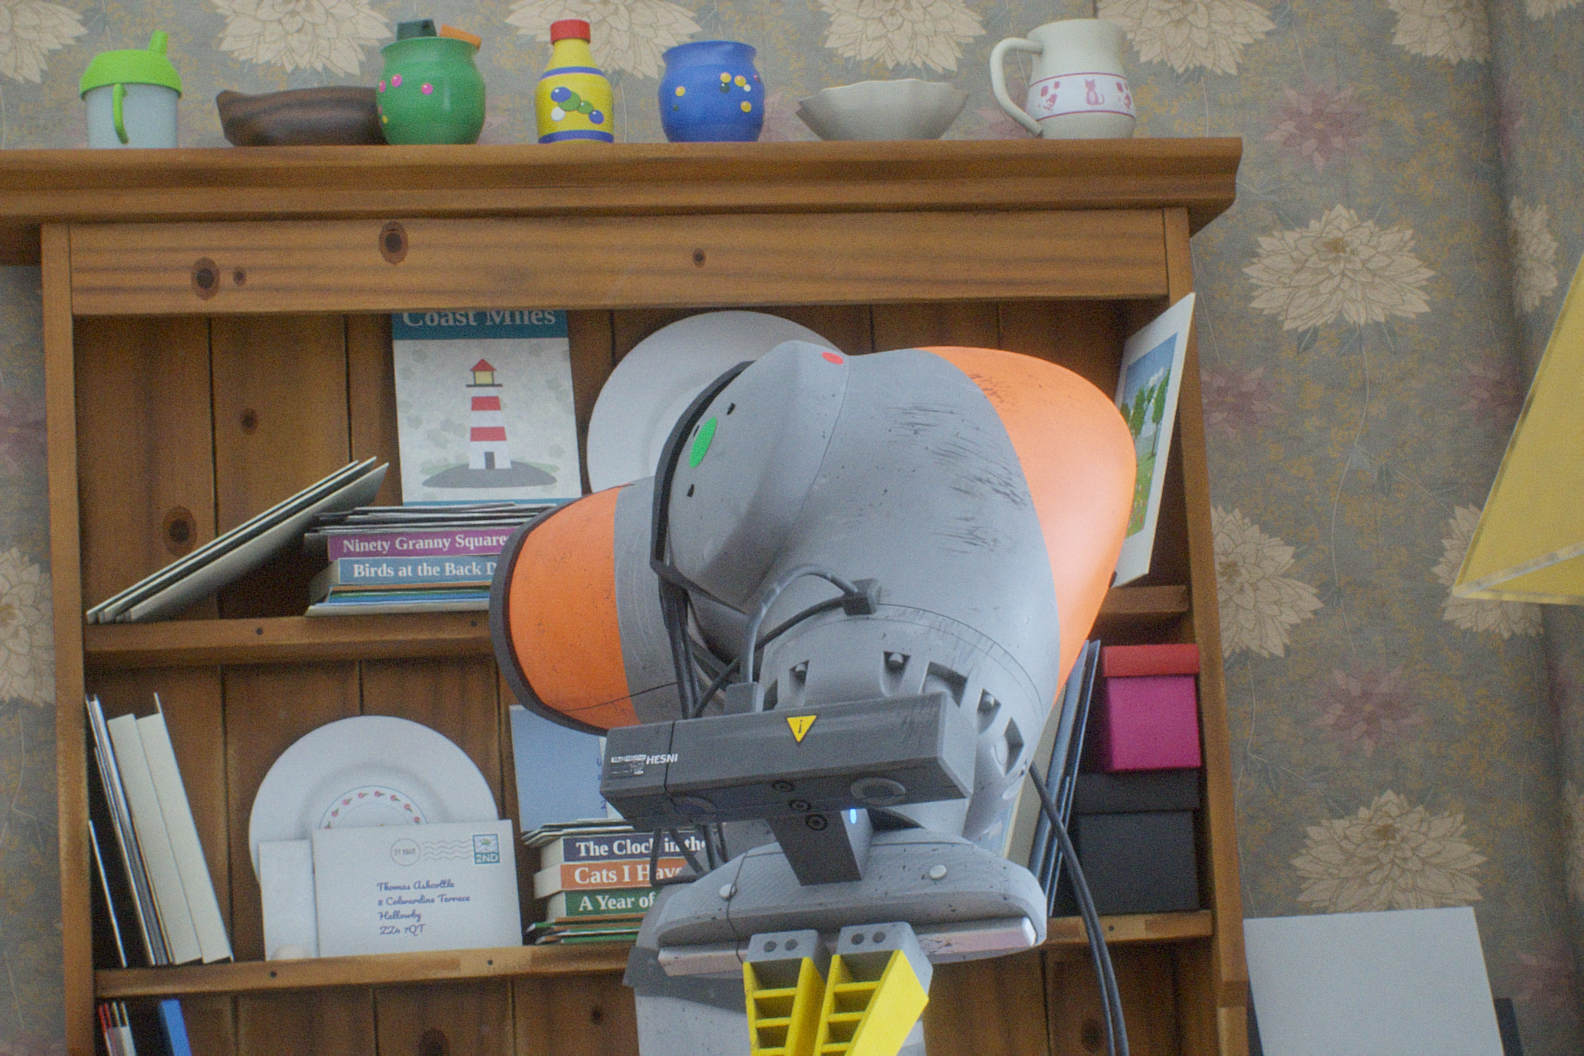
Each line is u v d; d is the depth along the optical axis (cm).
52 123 312.2
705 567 135.3
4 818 302.4
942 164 305.1
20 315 309.2
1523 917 326.5
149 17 315.3
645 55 323.3
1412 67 337.3
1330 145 334.5
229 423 307.1
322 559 306.8
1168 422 301.9
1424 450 331.6
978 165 305.9
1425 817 326.2
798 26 326.5
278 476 307.2
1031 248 308.8
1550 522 180.3
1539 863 327.6
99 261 293.5
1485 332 334.6
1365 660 327.4
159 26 315.3
